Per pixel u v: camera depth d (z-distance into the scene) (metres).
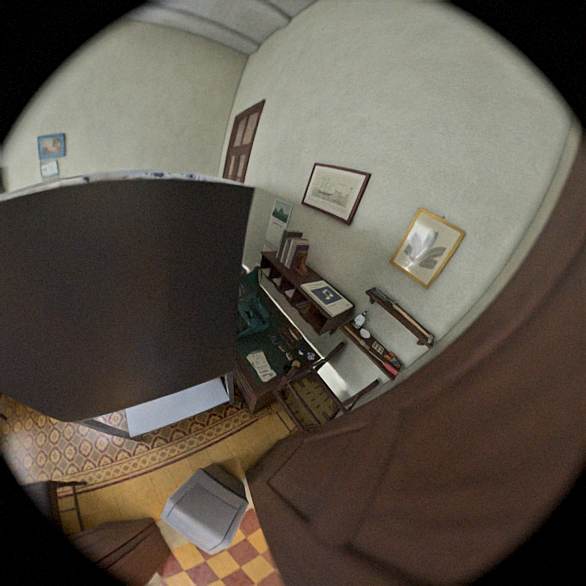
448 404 0.152
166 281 0.351
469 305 0.520
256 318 1.339
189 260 0.363
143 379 0.475
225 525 0.304
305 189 1.075
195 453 0.928
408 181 0.595
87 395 0.298
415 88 0.338
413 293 0.727
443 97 0.280
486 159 0.295
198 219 0.314
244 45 0.772
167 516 0.259
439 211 0.536
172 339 0.474
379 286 0.868
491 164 0.288
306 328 1.445
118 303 0.283
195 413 1.053
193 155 2.014
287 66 0.758
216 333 0.603
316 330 0.943
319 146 0.895
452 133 0.348
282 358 1.222
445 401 0.164
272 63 0.850
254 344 1.242
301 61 0.647
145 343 0.403
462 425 0.106
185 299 0.423
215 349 0.663
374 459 0.189
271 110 1.113
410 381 0.299
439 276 0.610
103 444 0.568
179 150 1.803
